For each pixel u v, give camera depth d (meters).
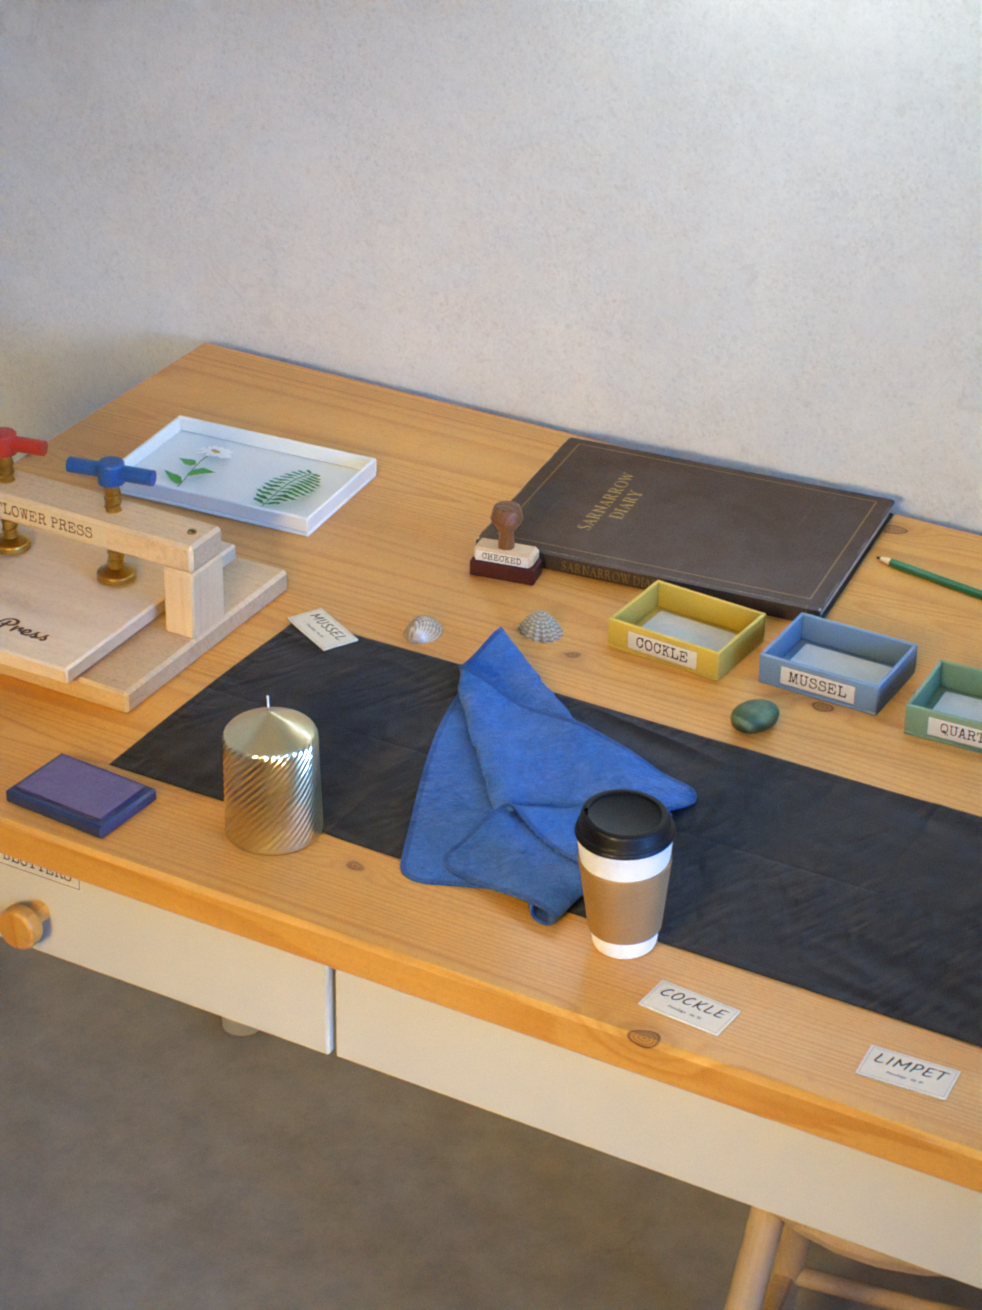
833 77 2.427
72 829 2.108
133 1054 3.113
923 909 2.033
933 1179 1.888
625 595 2.420
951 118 2.391
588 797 2.141
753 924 2.015
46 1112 3.028
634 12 2.491
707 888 2.052
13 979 3.225
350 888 2.048
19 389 3.029
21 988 3.211
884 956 1.984
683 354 2.616
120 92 2.797
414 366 2.767
